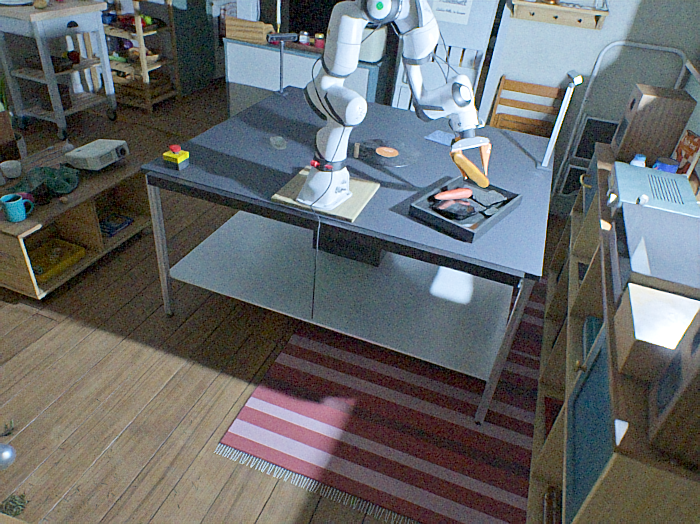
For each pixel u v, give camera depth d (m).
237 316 2.472
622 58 3.025
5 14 3.398
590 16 2.965
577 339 1.801
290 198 1.862
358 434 1.976
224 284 2.299
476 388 2.219
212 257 2.458
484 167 1.839
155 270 2.709
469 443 1.987
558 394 2.080
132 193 2.908
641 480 1.039
